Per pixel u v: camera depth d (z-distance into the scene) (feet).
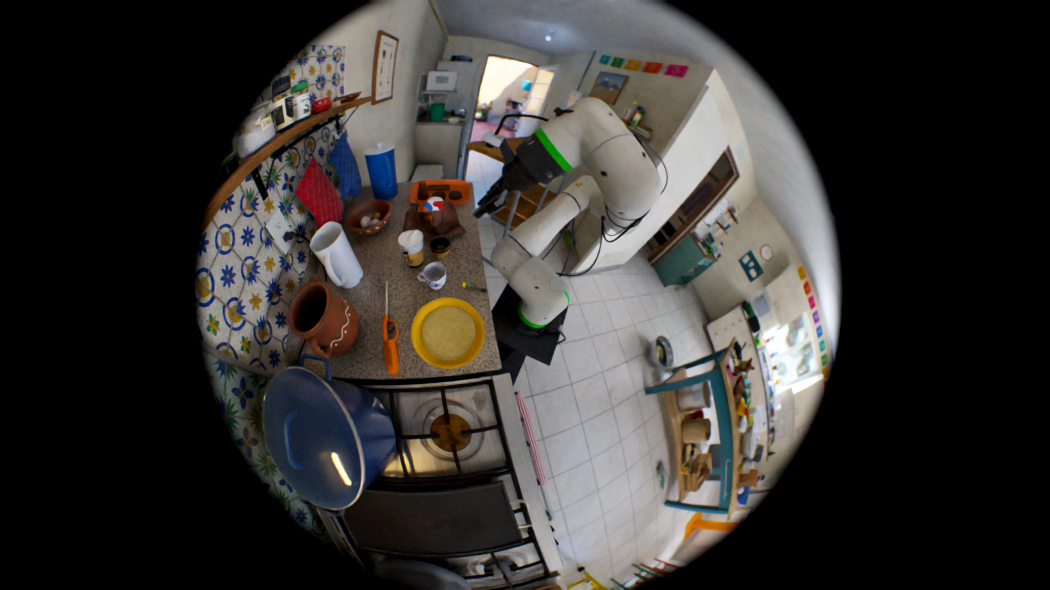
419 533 0.447
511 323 2.352
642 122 3.142
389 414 1.062
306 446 0.284
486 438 1.195
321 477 0.233
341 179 1.350
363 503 0.443
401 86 2.284
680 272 7.256
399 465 0.854
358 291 1.404
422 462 0.936
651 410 4.495
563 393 4.286
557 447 3.483
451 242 2.008
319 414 0.422
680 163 2.717
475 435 1.180
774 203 2.502
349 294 1.356
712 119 1.473
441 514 0.629
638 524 1.966
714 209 5.023
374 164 1.574
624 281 7.289
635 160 0.624
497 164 9.938
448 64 4.197
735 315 5.668
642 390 4.831
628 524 2.031
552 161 0.896
